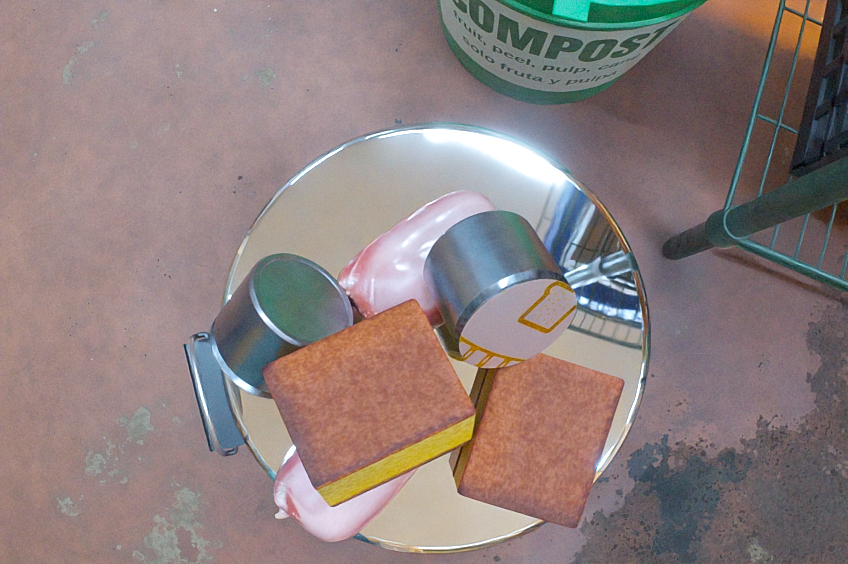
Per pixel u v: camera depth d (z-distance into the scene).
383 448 0.362
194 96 0.883
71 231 0.875
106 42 0.890
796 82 0.874
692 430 0.849
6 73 0.890
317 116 0.879
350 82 0.881
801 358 0.853
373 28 0.885
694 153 0.870
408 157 0.473
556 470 0.406
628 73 0.877
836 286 0.688
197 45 0.887
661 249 0.863
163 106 0.883
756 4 0.882
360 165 0.473
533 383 0.409
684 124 0.873
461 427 0.380
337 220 0.470
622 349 0.466
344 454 0.361
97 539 0.850
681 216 0.866
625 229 0.865
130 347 0.865
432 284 0.394
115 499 0.853
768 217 0.576
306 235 0.469
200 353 0.476
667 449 0.848
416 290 0.427
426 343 0.382
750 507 0.842
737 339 0.855
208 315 0.866
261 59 0.885
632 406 0.463
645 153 0.871
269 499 0.851
